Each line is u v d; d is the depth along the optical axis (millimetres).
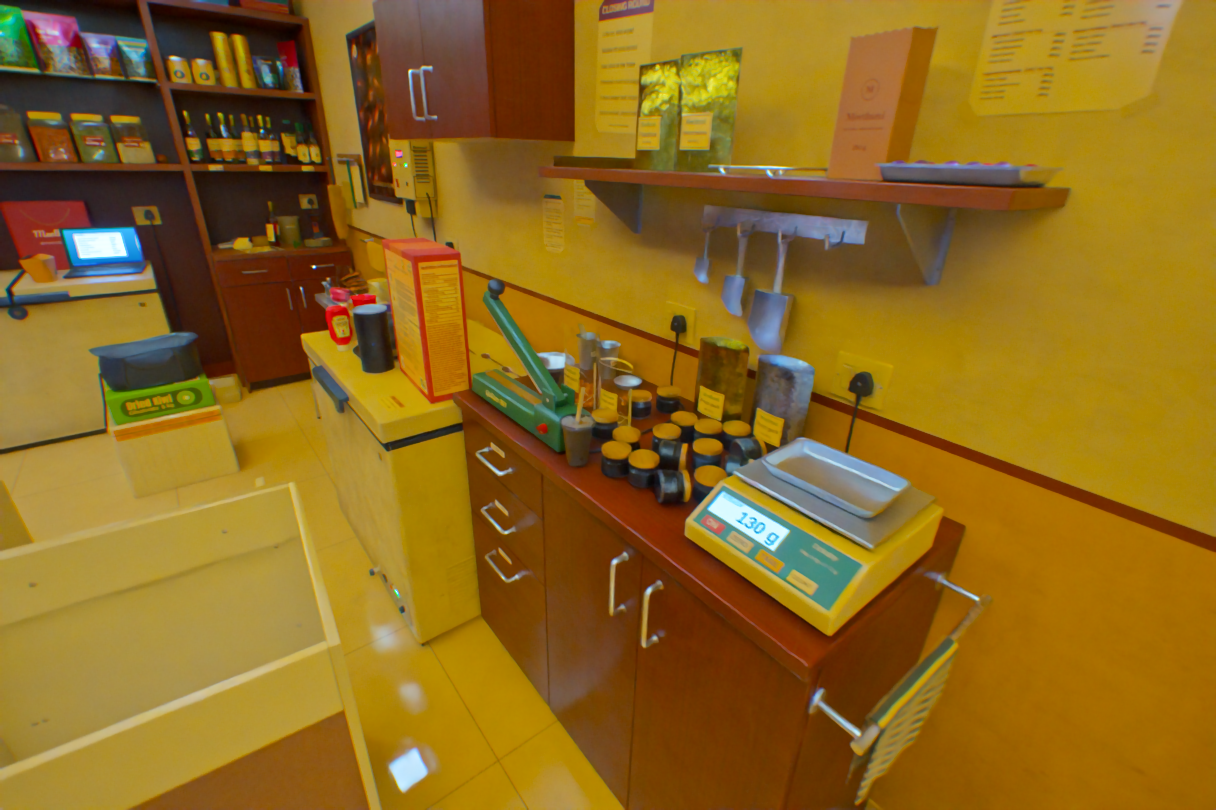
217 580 1162
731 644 837
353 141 3178
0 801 618
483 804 1368
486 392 1397
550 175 1354
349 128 3179
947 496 997
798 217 1093
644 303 1522
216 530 1111
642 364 1592
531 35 1411
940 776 1145
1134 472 782
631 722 1156
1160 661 810
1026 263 823
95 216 3231
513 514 1391
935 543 931
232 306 3405
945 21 830
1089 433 812
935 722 1125
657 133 1164
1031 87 769
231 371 3941
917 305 959
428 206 2441
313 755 844
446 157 2275
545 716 1588
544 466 1146
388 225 3047
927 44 783
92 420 3023
